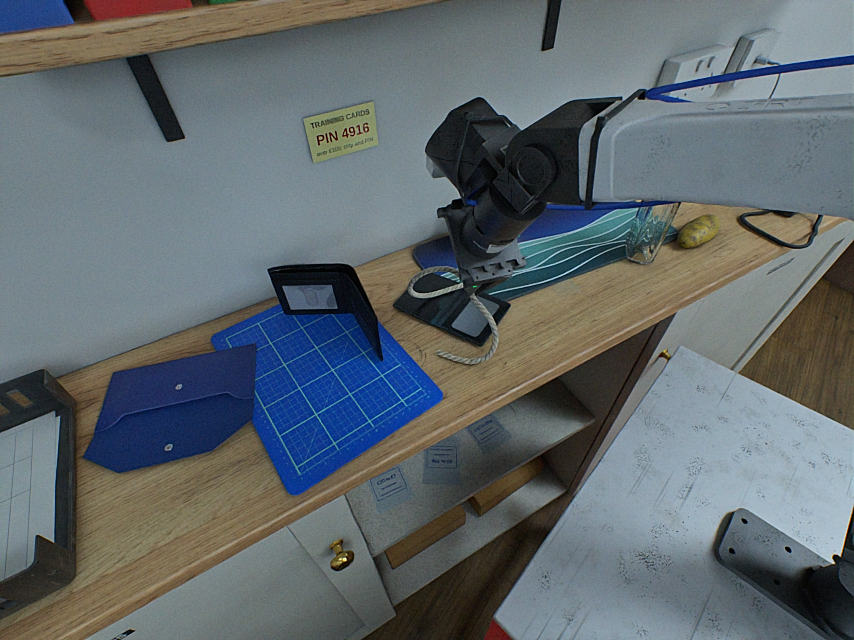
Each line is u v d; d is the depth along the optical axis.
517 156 0.332
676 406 0.582
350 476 0.501
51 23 0.267
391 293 0.707
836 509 0.489
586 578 0.451
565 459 1.216
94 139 0.469
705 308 0.760
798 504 0.494
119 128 0.473
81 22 0.273
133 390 0.585
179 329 0.666
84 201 0.500
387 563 1.160
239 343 0.641
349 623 0.943
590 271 0.726
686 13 0.774
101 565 0.449
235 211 0.593
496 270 0.493
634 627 0.422
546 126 0.313
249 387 0.583
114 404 0.576
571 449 1.164
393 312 0.678
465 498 0.898
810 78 1.122
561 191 0.332
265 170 0.578
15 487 0.504
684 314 0.724
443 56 0.601
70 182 0.483
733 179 0.260
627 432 0.559
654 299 0.676
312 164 0.605
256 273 0.671
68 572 0.432
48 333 0.574
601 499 0.503
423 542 1.128
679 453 0.538
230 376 0.593
